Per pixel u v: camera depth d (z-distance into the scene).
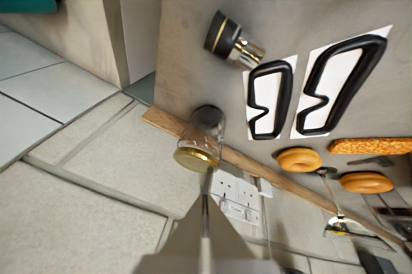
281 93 0.159
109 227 0.142
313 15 0.099
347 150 0.198
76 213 0.134
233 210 0.201
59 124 0.168
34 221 0.113
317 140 0.218
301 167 0.256
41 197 0.125
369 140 0.174
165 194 0.197
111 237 0.137
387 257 0.460
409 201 0.289
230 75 0.170
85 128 0.191
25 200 0.117
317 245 0.297
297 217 0.322
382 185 0.215
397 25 0.085
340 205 0.459
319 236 0.321
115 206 0.157
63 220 0.125
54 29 0.184
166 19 0.136
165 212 0.185
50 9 0.133
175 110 0.272
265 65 0.138
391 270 0.324
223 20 0.104
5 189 0.113
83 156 0.170
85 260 0.116
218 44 0.115
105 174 0.171
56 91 0.191
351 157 0.225
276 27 0.114
